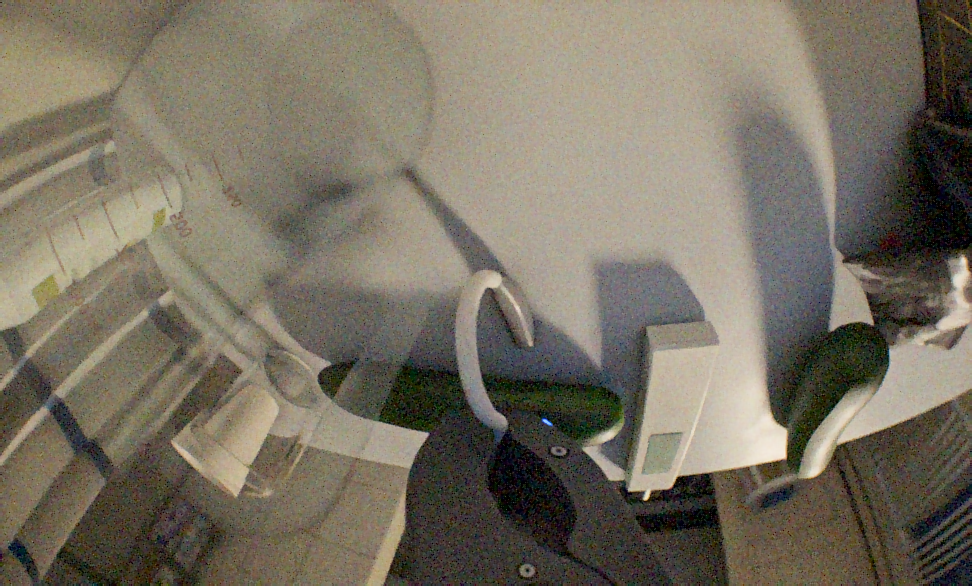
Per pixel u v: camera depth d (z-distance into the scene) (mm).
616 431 162
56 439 127
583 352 175
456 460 101
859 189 95
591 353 174
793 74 84
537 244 149
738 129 104
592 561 65
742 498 1158
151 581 381
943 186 50
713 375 167
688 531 1721
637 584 57
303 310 203
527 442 116
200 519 590
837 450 1049
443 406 174
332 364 211
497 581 59
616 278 150
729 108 101
